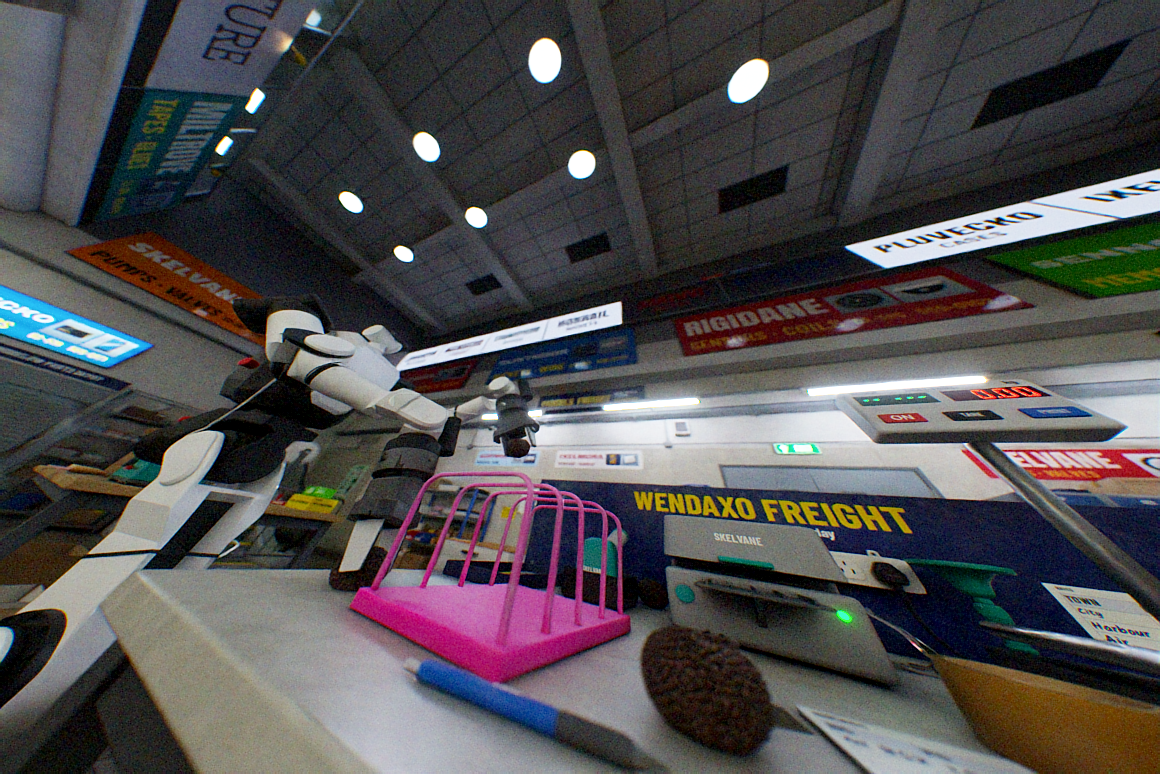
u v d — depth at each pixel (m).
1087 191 3.795
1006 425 0.411
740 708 0.130
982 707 0.176
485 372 7.106
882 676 0.254
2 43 2.585
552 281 8.245
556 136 5.287
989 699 0.174
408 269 8.625
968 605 0.425
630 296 7.055
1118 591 0.387
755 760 0.127
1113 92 3.969
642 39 4.147
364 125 5.565
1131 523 0.422
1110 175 3.996
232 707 0.123
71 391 4.128
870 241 4.795
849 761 0.138
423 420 0.449
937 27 3.526
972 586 0.382
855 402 0.531
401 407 0.449
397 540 0.275
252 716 0.116
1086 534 0.334
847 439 2.857
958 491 2.275
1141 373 2.364
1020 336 2.829
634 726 0.138
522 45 4.367
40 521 0.687
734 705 0.131
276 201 7.268
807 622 0.294
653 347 5.190
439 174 5.995
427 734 0.111
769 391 3.008
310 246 8.144
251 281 6.768
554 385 5.087
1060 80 3.934
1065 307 2.695
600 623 0.257
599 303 7.459
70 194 4.225
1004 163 4.726
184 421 0.593
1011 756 0.163
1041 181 4.435
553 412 4.870
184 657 0.154
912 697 0.243
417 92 5.023
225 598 0.214
